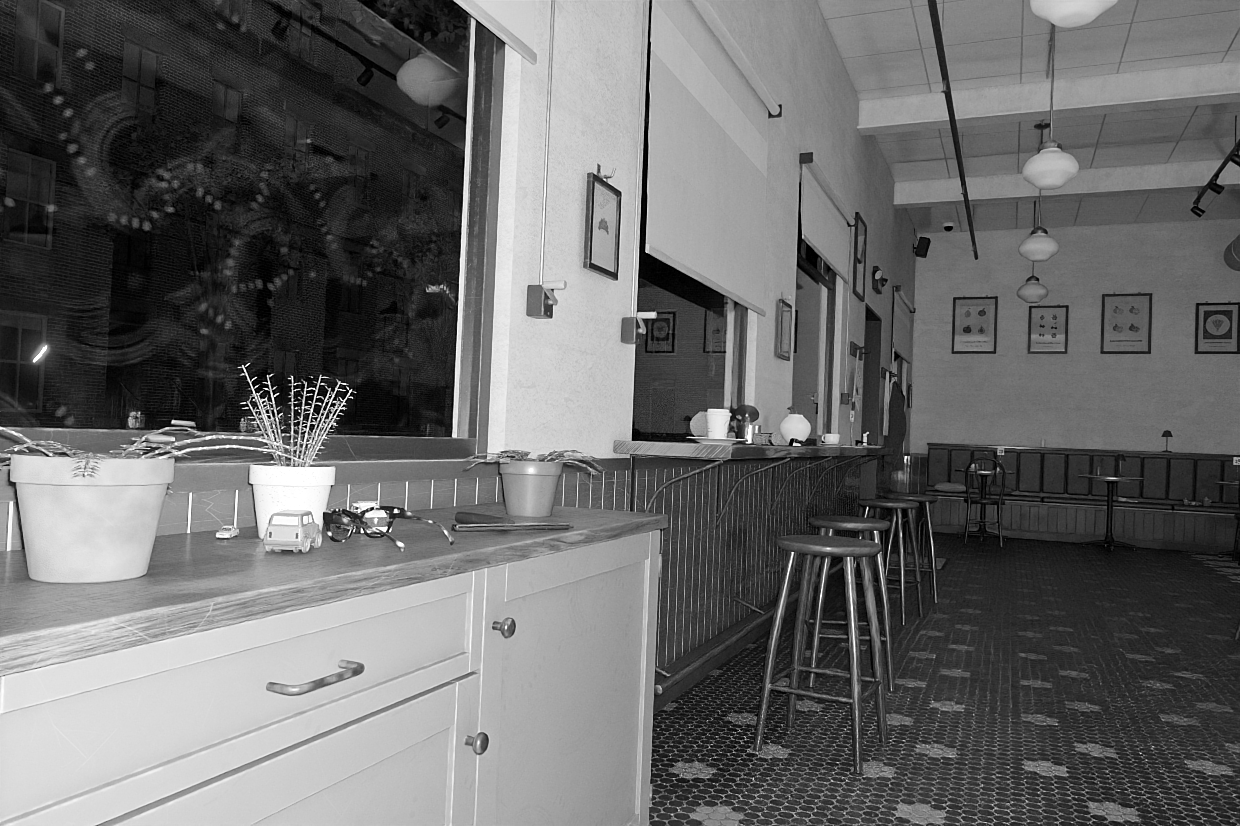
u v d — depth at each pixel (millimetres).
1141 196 9159
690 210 3319
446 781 1275
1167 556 8892
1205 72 6033
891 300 9050
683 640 3451
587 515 1902
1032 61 6097
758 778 2606
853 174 6753
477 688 1325
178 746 858
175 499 1329
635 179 2905
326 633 1041
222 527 1410
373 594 1102
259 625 934
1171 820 2425
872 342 8395
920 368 11067
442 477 1947
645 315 2754
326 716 1031
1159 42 5742
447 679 1253
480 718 1335
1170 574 7531
